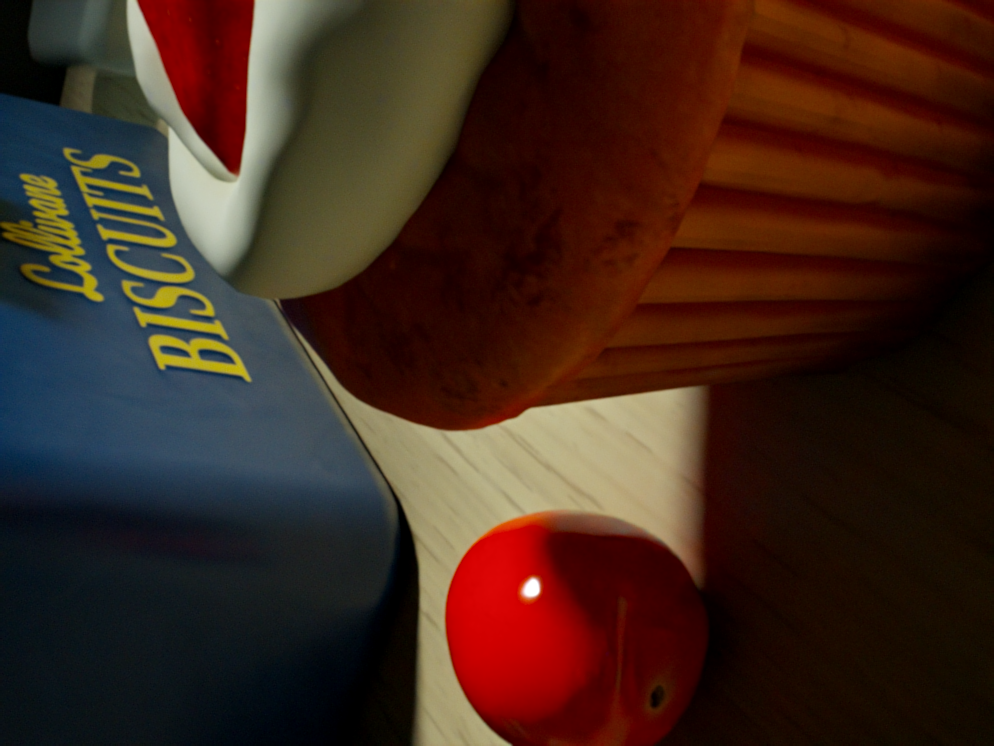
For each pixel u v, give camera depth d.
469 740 0.210
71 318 0.252
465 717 0.212
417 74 0.110
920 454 0.144
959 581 0.138
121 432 0.222
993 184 0.135
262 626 0.222
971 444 0.139
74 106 0.478
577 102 0.109
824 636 0.152
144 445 0.221
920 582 0.142
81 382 0.232
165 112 0.136
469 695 0.161
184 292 0.278
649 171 0.110
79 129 0.347
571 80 0.109
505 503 0.211
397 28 0.109
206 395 0.243
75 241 0.283
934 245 0.134
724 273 0.123
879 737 0.144
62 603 0.208
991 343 0.139
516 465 0.209
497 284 0.118
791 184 0.119
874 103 0.122
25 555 0.204
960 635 0.137
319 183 0.115
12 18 0.543
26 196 0.297
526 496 0.206
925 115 0.126
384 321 0.129
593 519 0.163
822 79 0.119
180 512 0.215
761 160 0.116
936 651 0.139
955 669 0.137
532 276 0.115
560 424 0.201
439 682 0.220
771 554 0.161
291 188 0.115
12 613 0.206
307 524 0.223
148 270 0.283
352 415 0.260
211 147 0.126
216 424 0.235
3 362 0.230
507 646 0.155
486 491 0.216
